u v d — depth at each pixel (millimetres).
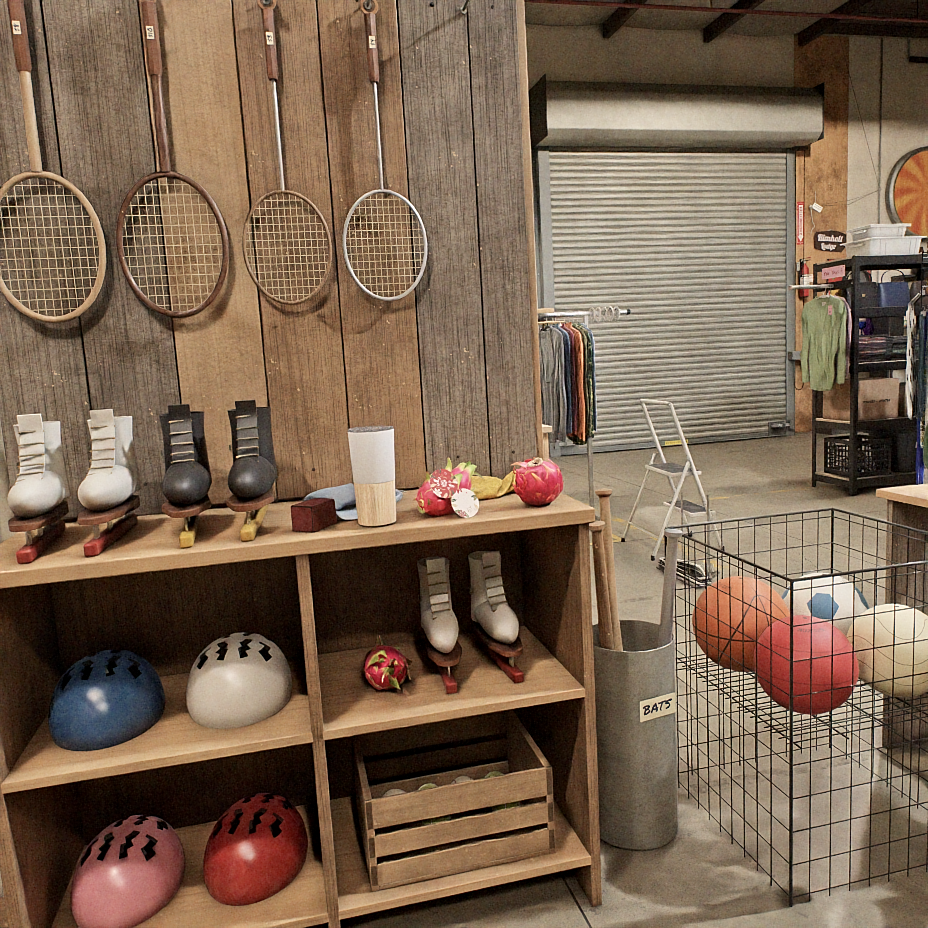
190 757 1405
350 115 1714
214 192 1667
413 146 1755
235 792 1843
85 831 1771
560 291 8495
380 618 1876
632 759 1788
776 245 9042
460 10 1743
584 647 1568
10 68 1550
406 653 1820
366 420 1804
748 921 1581
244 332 1716
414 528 1443
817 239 9208
